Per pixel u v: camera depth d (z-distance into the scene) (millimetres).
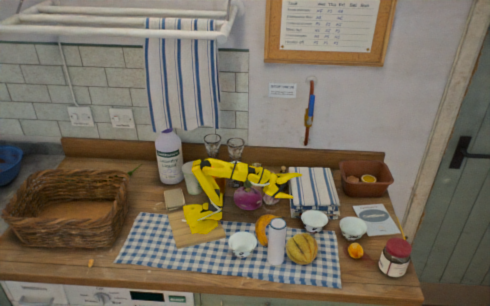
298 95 1472
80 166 1625
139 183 1537
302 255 1158
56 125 1607
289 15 1296
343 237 1313
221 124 1554
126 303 1273
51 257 1227
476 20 1262
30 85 1512
